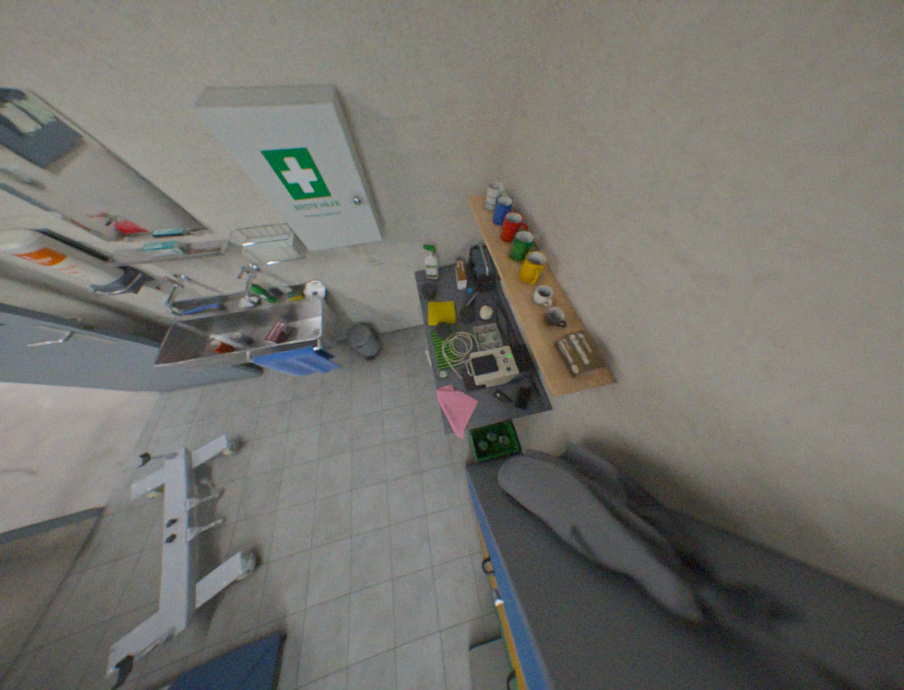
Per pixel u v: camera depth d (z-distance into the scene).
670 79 0.402
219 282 1.292
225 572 1.366
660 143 0.427
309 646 1.327
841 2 0.272
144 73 0.641
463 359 1.208
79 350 1.277
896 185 0.254
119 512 1.637
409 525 1.562
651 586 0.320
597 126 0.545
